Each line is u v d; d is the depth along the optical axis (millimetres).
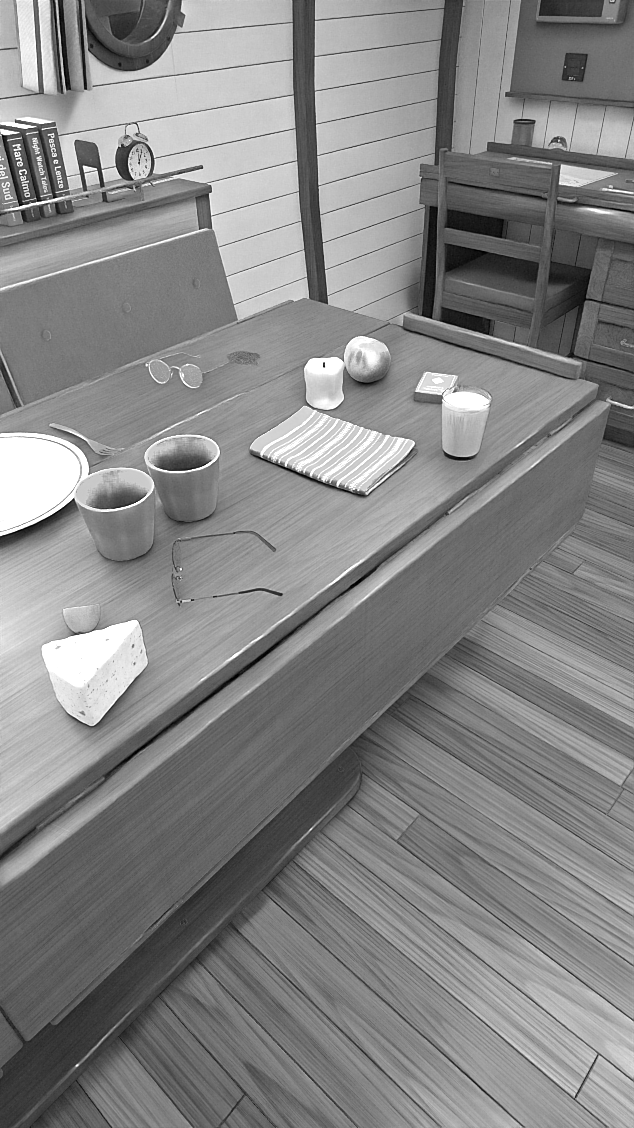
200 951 1340
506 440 1276
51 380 1756
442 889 1430
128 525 990
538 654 1905
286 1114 1156
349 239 2868
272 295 2672
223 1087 1185
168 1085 1189
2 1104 1143
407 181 3005
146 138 1922
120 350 1867
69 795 769
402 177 2976
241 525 1098
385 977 1308
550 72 2714
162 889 926
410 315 1639
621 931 1362
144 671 875
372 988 1295
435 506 1128
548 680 1836
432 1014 1261
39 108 1864
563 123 2816
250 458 1246
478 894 1421
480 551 1249
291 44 2338
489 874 1451
